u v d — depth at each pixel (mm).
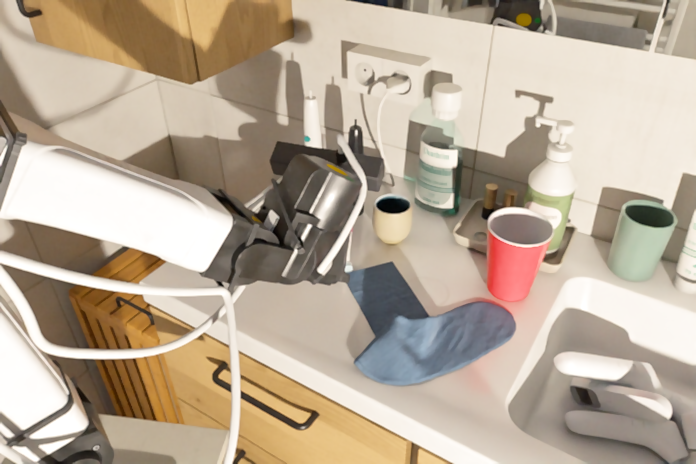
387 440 713
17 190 364
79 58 1139
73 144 403
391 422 684
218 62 903
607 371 757
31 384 447
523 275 770
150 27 852
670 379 841
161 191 435
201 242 465
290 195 532
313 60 1051
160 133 1377
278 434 871
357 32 971
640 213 845
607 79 796
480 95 911
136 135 1318
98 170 397
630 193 861
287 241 527
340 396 715
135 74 1263
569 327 884
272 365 767
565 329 882
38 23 1000
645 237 792
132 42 892
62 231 1231
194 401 980
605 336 872
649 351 845
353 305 810
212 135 1314
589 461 743
